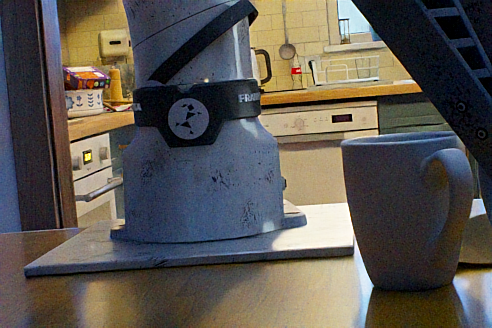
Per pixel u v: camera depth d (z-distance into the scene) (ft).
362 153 2.398
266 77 16.930
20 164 6.554
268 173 3.327
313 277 2.687
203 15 3.215
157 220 3.272
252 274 2.795
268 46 17.647
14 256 3.448
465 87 1.156
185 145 3.230
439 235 2.327
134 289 2.730
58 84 6.738
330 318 2.237
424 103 15.647
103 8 17.867
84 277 2.962
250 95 3.303
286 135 15.824
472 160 15.624
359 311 2.277
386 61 17.476
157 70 3.233
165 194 3.262
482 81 1.172
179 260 2.994
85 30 17.930
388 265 2.422
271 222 3.313
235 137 3.270
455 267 2.465
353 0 1.207
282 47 17.480
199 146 3.234
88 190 10.534
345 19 17.463
